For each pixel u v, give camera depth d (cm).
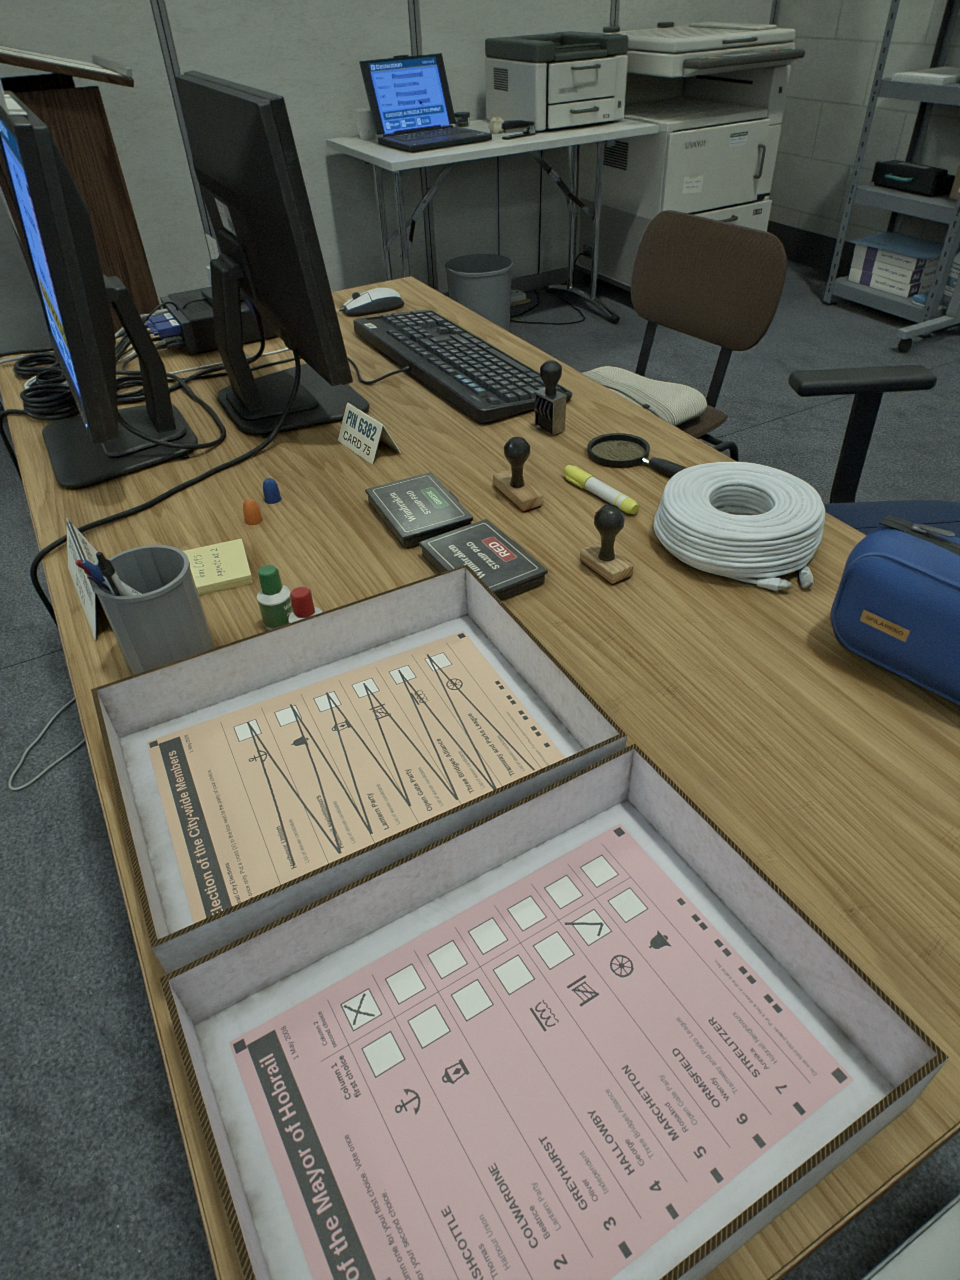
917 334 308.8
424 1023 49.2
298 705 70.8
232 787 63.9
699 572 84.6
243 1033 49.2
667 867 57.0
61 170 78.9
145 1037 121.3
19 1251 101.4
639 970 51.3
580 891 55.7
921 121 328.5
